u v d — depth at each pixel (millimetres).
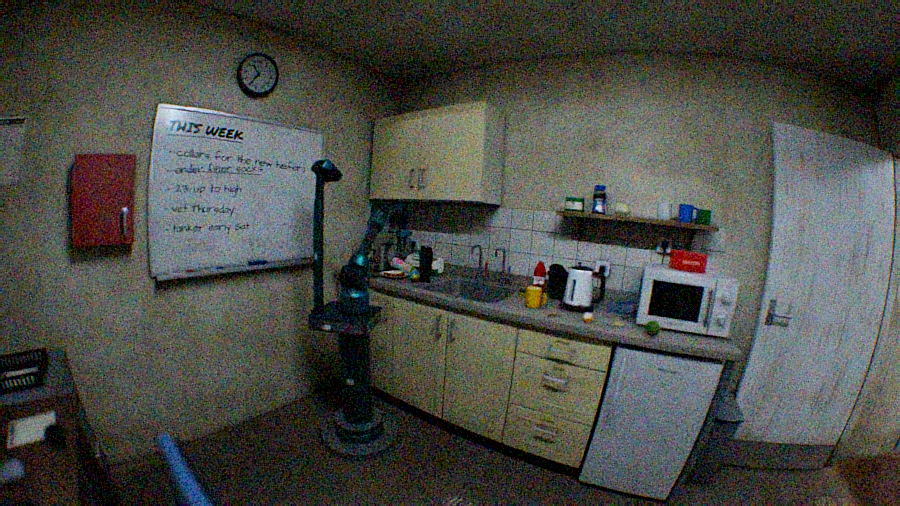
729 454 1178
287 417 1717
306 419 1739
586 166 1748
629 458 1165
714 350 957
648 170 1551
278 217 1709
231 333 1512
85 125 681
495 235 2104
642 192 1584
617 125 1617
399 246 2327
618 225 1671
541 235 1933
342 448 1483
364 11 1365
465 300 1621
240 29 1239
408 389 1880
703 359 1007
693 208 1320
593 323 1320
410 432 1766
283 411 1769
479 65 2038
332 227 2089
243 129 1421
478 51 1826
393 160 2157
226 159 1372
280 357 1809
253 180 1534
